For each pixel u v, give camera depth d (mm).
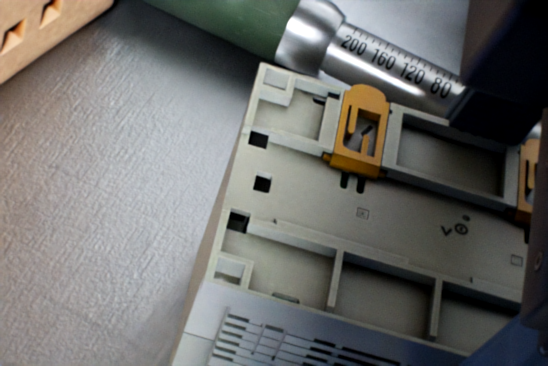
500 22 270
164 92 530
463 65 290
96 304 457
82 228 477
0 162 487
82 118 510
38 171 488
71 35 538
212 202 500
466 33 294
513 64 280
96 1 521
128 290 464
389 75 534
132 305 461
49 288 457
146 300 464
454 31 600
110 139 507
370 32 584
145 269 472
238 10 534
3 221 470
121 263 471
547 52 273
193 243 485
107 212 484
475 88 291
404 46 584
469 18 295
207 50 552
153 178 500
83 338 447
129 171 499
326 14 535
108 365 443
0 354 435
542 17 263
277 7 532
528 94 289
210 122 526
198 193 501
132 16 554
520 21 266
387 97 538
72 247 470
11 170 486
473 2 296
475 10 292
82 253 470
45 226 473
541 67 279
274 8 532
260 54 543
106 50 537
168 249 480
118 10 554
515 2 263
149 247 479
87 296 458
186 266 478
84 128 507
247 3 533
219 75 544
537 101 290
